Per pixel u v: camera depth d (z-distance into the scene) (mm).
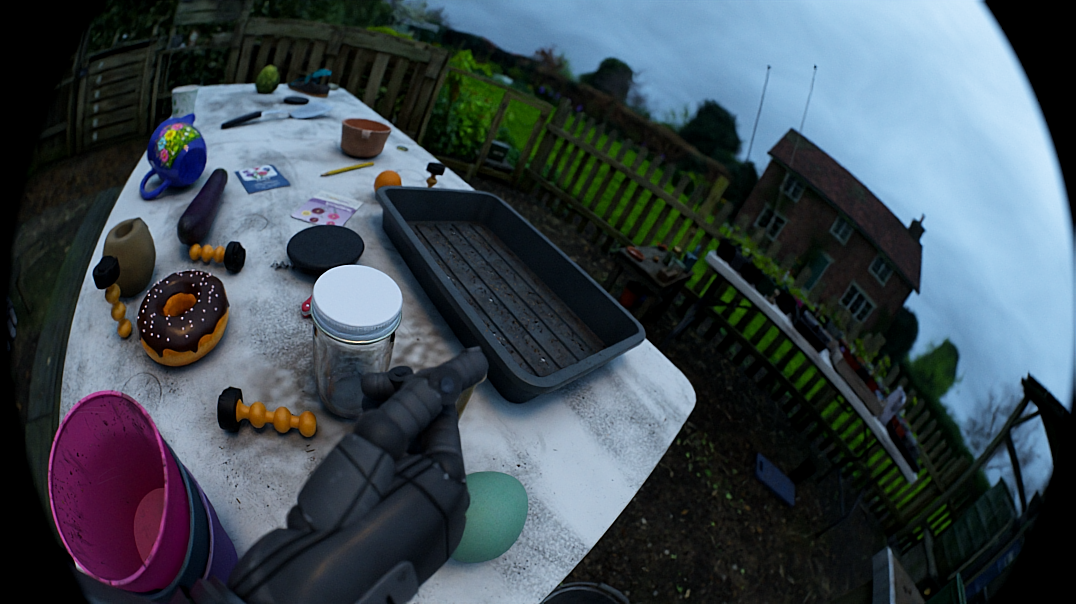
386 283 213
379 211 492
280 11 2446
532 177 3285
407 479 89
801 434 2189
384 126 652
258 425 175
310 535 62
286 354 244
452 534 99
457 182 729
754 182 15097
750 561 1067
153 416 126
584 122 18526
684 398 466
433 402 108
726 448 1645
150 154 224
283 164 474
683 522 1149
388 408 99
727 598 891
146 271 168
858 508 1698
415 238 372
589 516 263
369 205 492
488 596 178
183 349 158
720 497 1334
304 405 222
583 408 366
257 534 132
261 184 396
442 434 112
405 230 377
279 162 473
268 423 193
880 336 1672
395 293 210
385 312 193
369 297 196
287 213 382
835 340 1433
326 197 452
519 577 198
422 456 99
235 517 129
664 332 2378
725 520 1228
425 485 90
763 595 923
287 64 1760
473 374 125
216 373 189
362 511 74
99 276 90
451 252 491
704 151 21040
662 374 489
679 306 2721
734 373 2419
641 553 981
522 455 287
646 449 355
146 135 1217
